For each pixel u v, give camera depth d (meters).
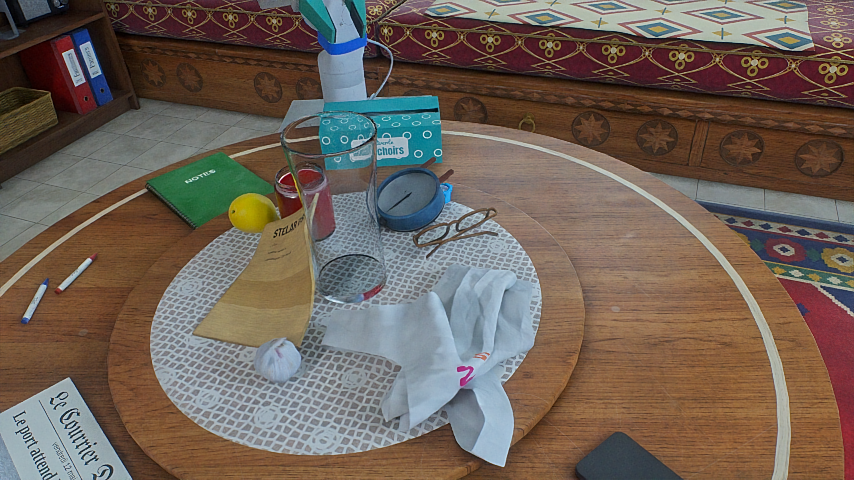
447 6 2.217
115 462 0.664
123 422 0.680
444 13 2.167
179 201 1.066
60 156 2.480
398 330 0.682
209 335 0.769
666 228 0.956
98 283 0.918
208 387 0.709
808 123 1.865
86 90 2.562
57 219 2.113
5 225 2.099
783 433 0.659
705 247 0.915
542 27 2.040
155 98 2.877
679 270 0.877
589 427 0.677
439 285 0.794
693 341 0.769
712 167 2.072
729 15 1.972
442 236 0.904
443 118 2.357
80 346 0.815
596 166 1.113
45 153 2.470
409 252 0.890
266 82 2.574
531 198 1.041
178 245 0.932
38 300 0.887
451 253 0.884
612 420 0.683
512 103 2.215
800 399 0.693
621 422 0.680
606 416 0.687
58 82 2.521
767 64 1.827
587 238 0.946
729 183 2.081
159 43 2.656
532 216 1.000
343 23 1.228
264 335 0.762
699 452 0.646
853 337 1.507
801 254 1.765
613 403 0.701
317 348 0.750
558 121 2.187
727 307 0.813
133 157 2.443
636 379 0.726
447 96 2.297
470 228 0.885
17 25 2.443
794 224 1.878
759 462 0.634
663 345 0.766
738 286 0.844
